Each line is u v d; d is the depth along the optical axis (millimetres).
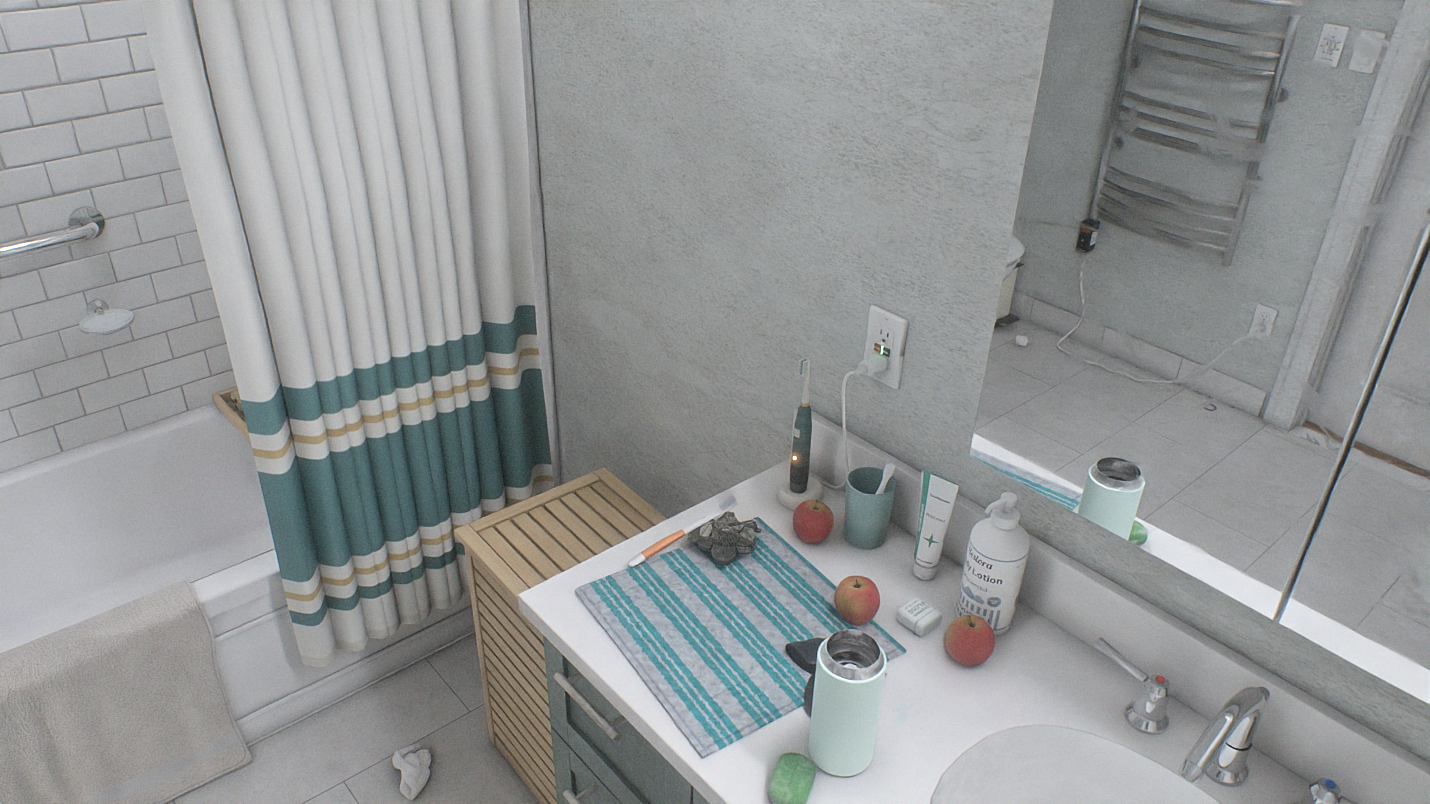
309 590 2072
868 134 1384
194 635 2027
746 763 1183
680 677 1289
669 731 1221
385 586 2198
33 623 2432
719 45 1551
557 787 1637
